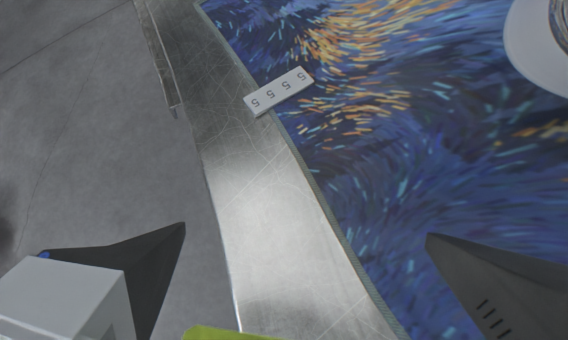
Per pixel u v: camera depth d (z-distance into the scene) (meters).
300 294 0.161
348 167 0.163
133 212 1.200
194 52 0.251
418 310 0.130
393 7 0.171
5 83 1.934
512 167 0.130
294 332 0.157
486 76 0.142
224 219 0.201
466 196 0.133
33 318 0.079
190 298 0.985
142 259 0.100
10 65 1.969
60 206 1.404
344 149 0.166
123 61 1.451
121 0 1.591
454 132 0.141
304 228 0.170
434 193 0.139
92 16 1.678
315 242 0.165
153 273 0.108
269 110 0.201
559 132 0.127
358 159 0.161
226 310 0.909
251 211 0.192
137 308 0.098
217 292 0.942
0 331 0.079
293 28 0.204
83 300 0.081
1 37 2.159
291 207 0.178
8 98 1.865
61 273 0.096
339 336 0.144
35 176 1.543
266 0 0.222
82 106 1.509
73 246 1.304
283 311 0.164
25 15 2.078
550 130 0.129
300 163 0.180
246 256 0.186
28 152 1.622
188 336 0.051
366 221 0.150
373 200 0.151
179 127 1.194
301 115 0.187
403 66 0.160
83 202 1.342
